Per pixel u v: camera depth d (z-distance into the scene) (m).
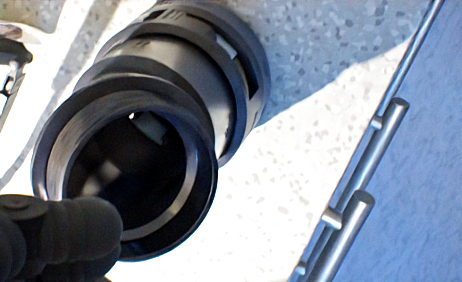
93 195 0.268
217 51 0.274
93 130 0.224
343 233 0.441
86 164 0.275
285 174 0.316
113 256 0.158
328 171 0.309
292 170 0.314
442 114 1.226
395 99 0.540
